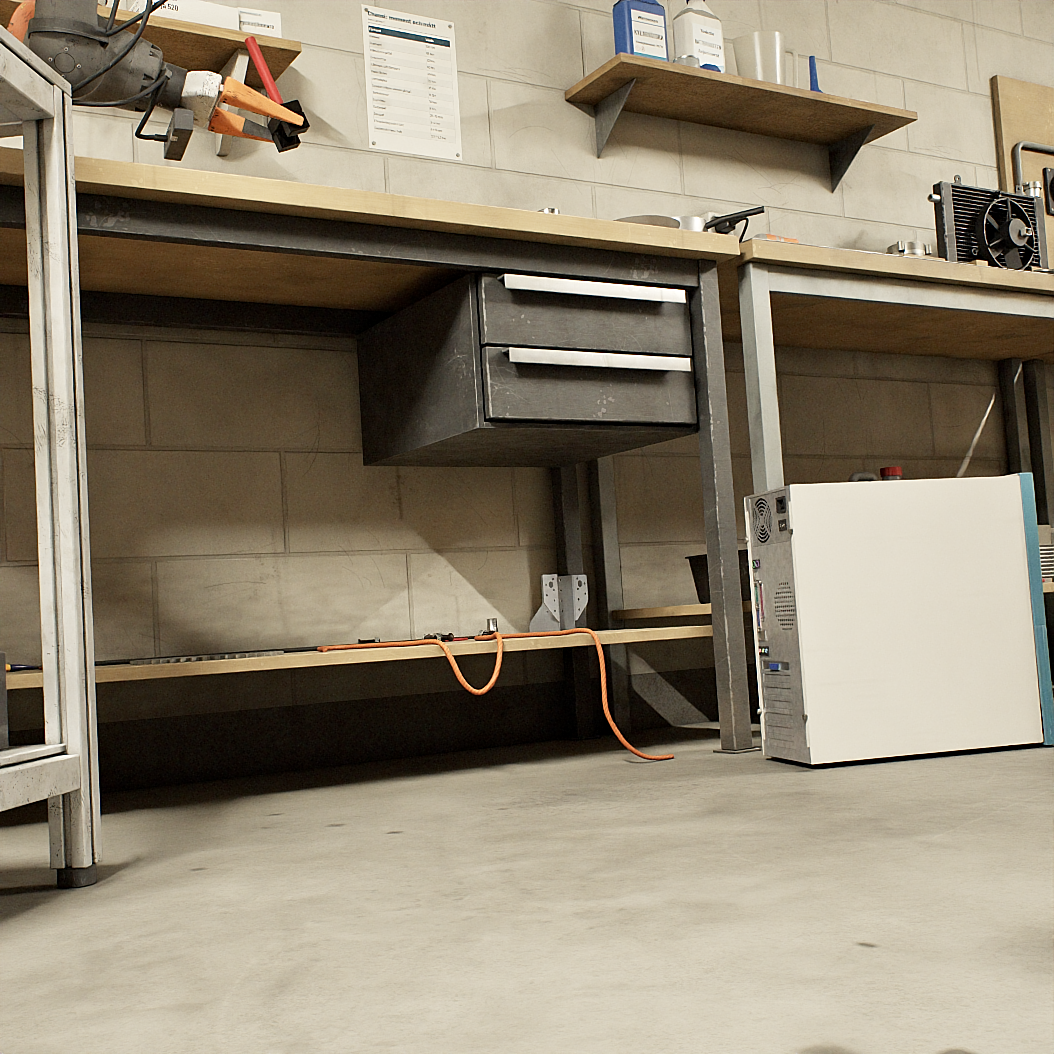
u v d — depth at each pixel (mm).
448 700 2616
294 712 2453
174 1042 820
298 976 961
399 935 1070
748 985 865
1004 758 1961
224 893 1295
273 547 2462
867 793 1693
